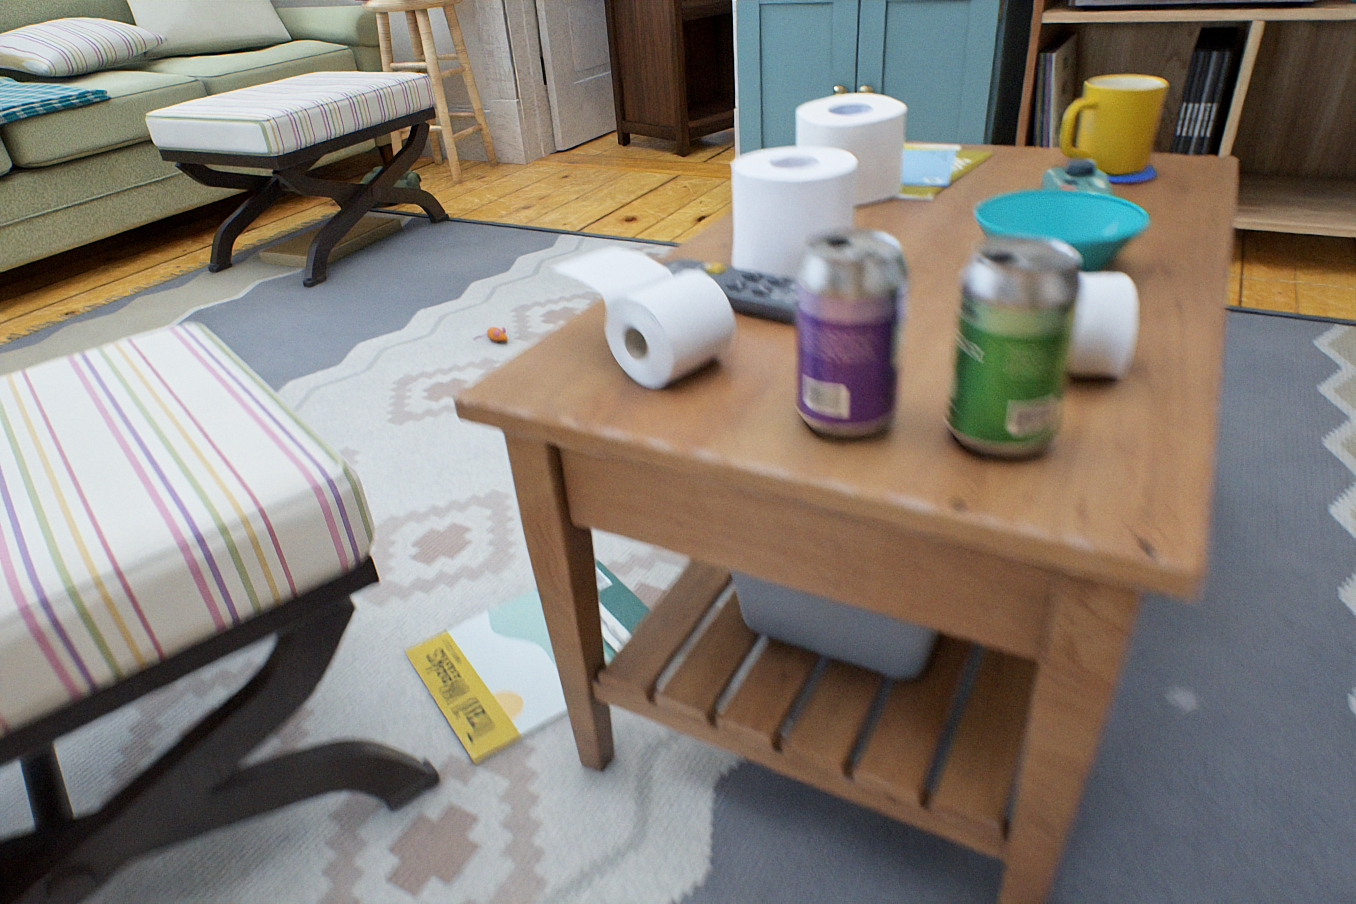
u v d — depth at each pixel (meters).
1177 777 0.843
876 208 0.972
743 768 0.887
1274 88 1.988
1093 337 0.577
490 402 0.648
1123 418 0.567
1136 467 0.520
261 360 1.823
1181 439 0.542
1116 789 0.836
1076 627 0.520
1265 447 1.302
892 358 0.537
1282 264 1.890
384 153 3.159
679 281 0.641
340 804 0.883
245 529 0.619
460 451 1.455
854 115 0.955
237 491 0.637
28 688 0.563
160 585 0.593
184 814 0.722
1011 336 0.487
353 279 2.204
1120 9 1.790
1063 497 0.500
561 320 1.893
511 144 3.104
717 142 3.202
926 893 0.764
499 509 1.303
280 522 0.632
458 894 0.793
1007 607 0.553
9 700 0.558
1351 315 1.661
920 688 0.772
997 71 1.944
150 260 2.475
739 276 0.777
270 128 1.973
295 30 2.966
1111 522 0.478
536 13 3.007
